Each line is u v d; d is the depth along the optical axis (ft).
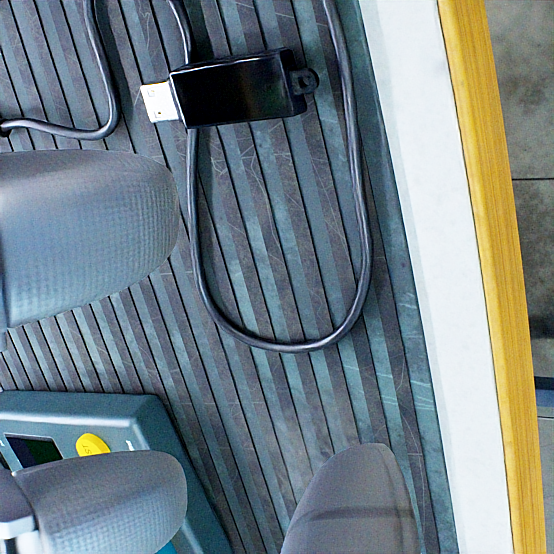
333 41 0.689
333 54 0.708
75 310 1.055
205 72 0.733
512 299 0.813
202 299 0.915
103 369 1.088
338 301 0.844
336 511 0.301
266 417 0.979
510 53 3.275
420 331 0.814
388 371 0.858
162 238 0.410
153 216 0.399
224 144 0.813
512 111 3.398
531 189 3.531
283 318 0.891
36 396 1.147
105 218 0.377
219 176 0.834
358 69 0.706
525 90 3.324
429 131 0.712
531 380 0.896
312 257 0.829
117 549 0.455
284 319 0.891
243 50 0.750
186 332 0.971
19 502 0.424
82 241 0.372
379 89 0.715
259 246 0.857
